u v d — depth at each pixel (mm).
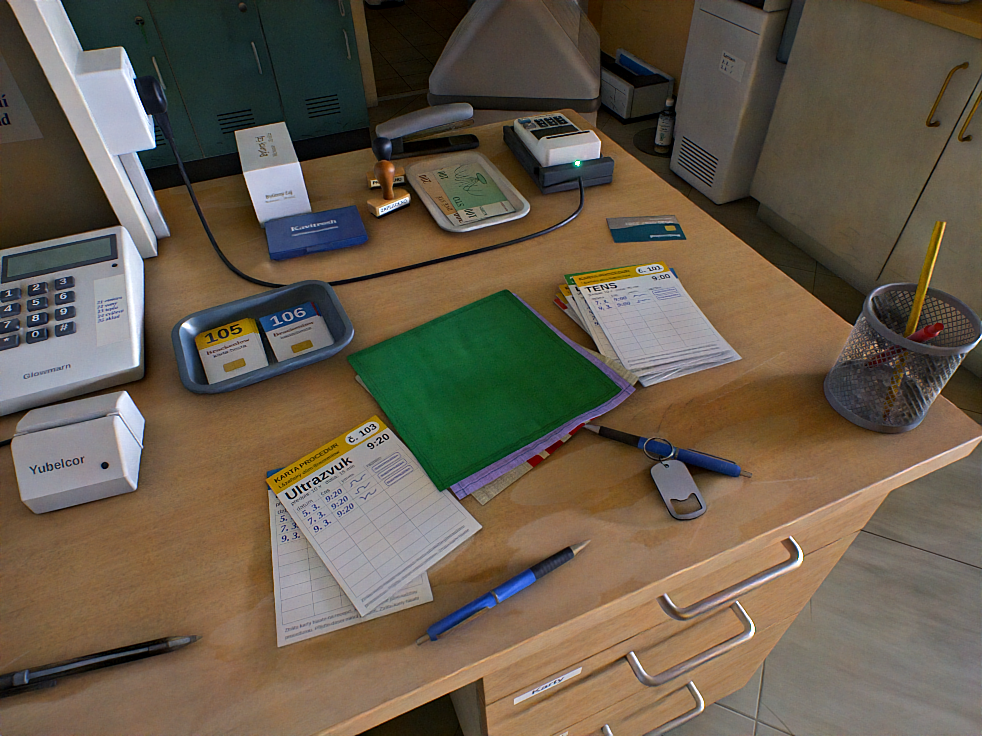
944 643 1123
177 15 1994
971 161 1394
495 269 705
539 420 540
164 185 2352
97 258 645
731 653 805
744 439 526
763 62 1855
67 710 385
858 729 1028
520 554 455
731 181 2126
